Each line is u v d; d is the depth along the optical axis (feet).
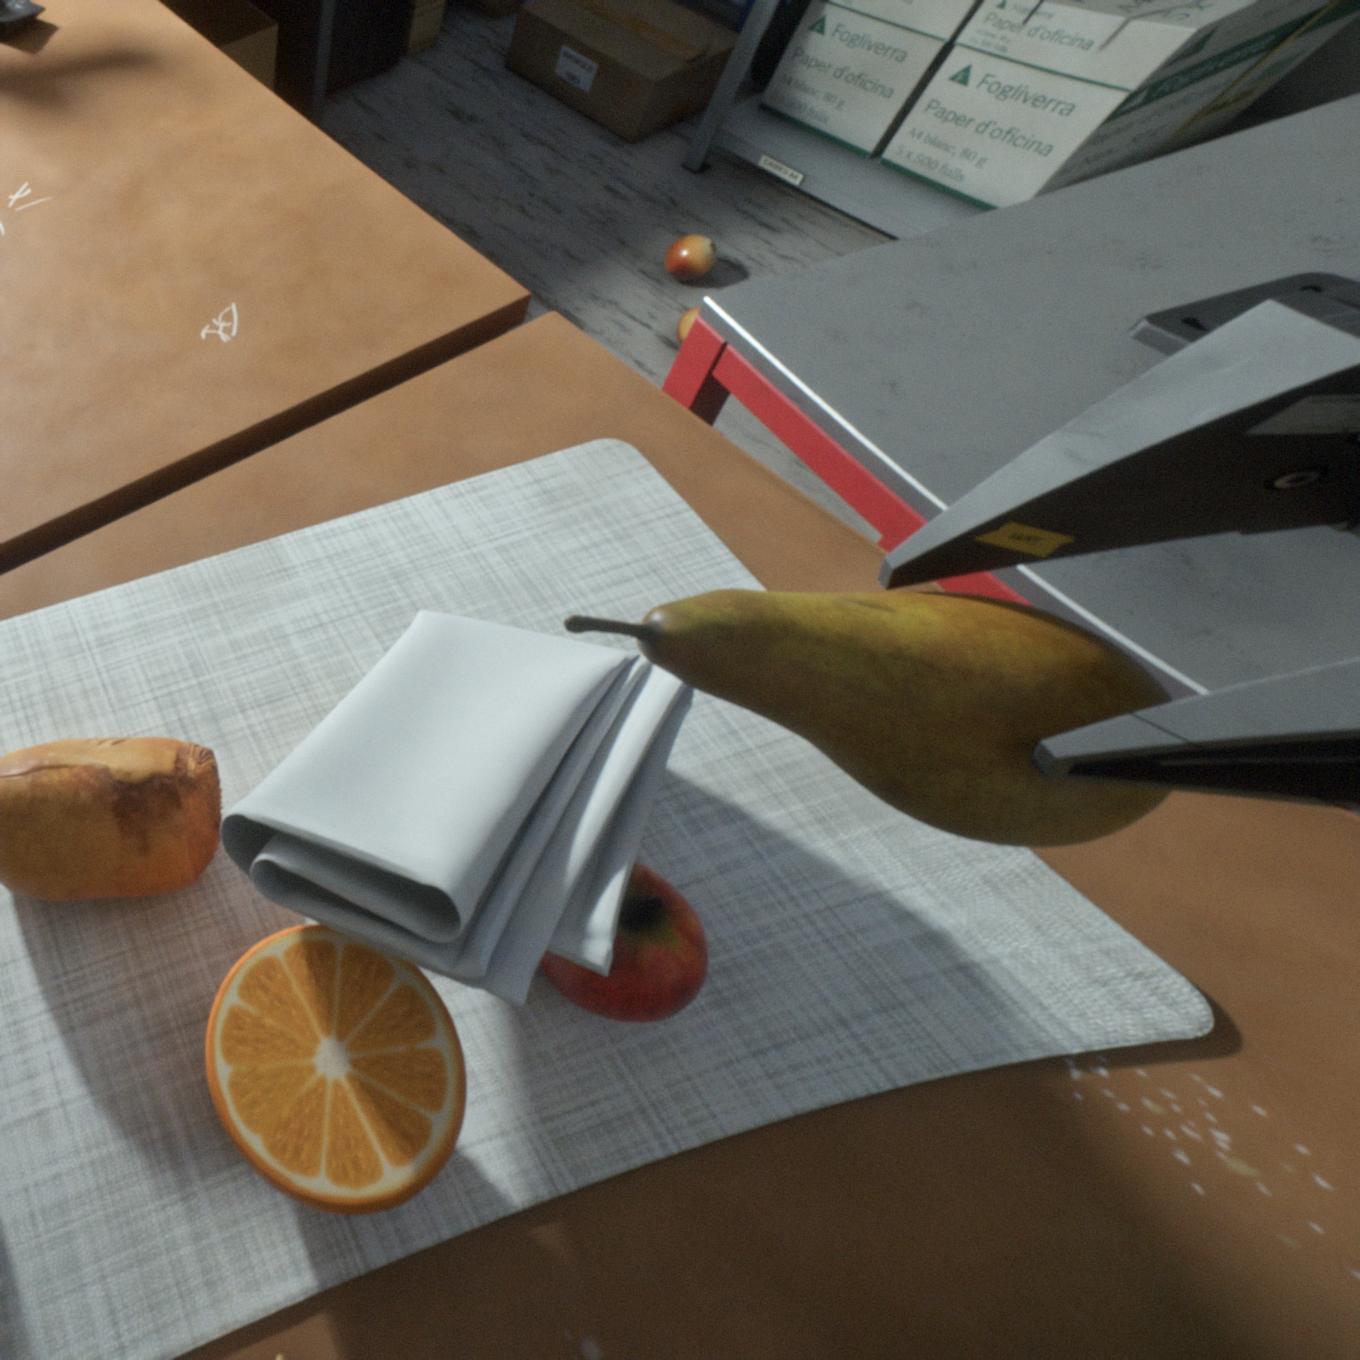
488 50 8.735
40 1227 1.537
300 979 1.480
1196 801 1.842
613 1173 1.544
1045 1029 1.648
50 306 2.718
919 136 6.778
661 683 1.773
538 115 8.175
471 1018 1.663
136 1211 1.541
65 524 2.331
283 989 1.478
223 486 2.330
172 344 2.609
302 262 2.759
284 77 7.168
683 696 1.830
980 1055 1.627
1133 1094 1.618
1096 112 6.183
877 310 2.590
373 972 1.467
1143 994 1.679
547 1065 1.622
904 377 2.461
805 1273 1.494
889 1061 1.619
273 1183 1.392
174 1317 1.472
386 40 8.375
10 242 2.880
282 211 2.887
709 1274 1.490
